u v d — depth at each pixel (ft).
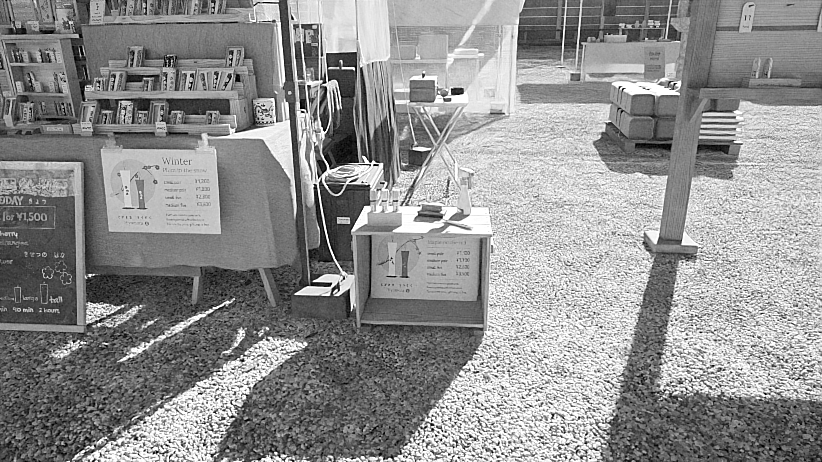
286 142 7.242
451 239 7.112
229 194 6.606
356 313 6.598
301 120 8.025
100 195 6.768
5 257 6.770
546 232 9.952
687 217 10.653
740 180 13.257
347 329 6.855
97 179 6.732
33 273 6.749
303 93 12.748
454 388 5.605
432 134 19.857
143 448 4.844
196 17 7.308
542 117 23.534
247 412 5.274
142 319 7.043
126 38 7.451
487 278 6.302
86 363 6.123
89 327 6.906
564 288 7.776
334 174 8.558
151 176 6.370
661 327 6.697
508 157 15.974
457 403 5.388
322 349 6.329
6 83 7.855
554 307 7.209
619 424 5.140
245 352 6.277
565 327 6.786
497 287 7.822
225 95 6.864
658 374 5.883
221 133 6.685
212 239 6.782
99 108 6.975
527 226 10.434
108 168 6.396
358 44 9.619
